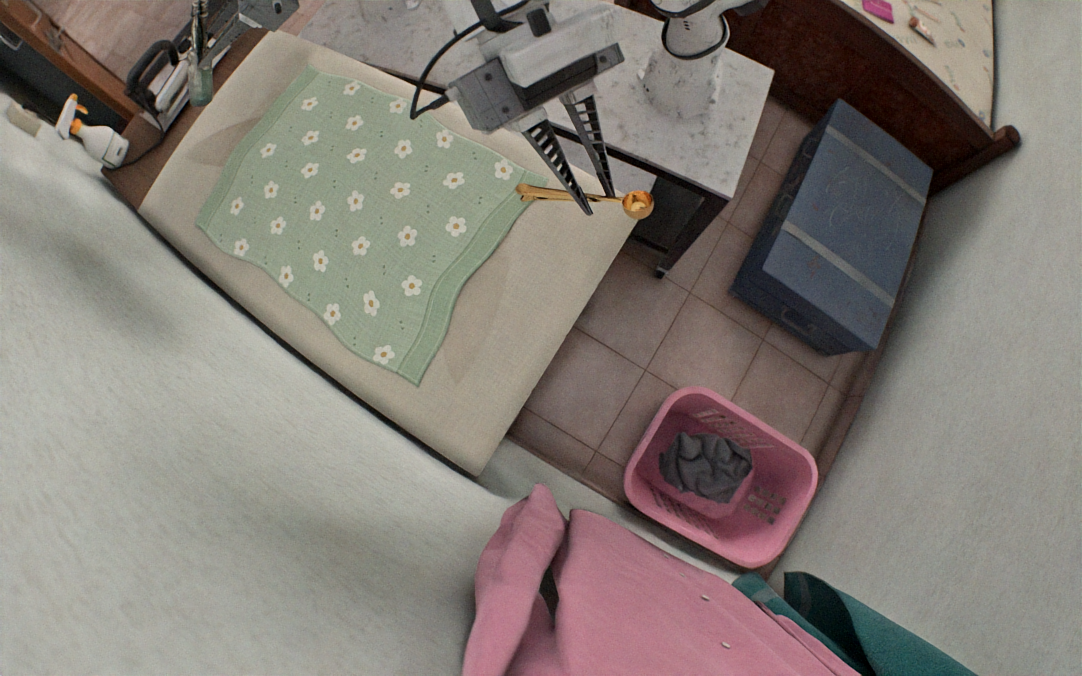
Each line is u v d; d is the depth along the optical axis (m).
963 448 0.863
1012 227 0.978
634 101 0.926
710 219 1.027
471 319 0.724
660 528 1.356
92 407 0.215
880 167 1.298
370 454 0.536
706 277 1.562
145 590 0.141
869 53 1.184
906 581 0.809
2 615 0.060
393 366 0.710
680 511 1.325
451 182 0.752
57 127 0.555
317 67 0.787
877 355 1.447
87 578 0.117
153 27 1.738
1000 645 0.473
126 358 0.304
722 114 0.927
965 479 0.808
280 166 0.755
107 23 1.771
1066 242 0.731
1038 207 0.875
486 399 0.708
